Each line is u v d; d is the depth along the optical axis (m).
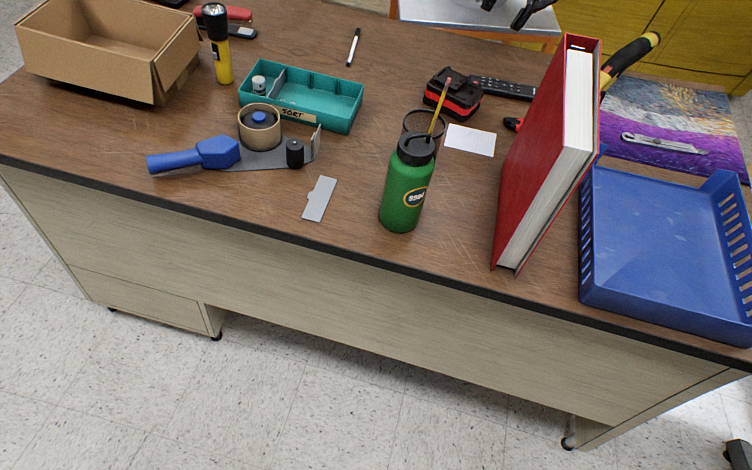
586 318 0.827
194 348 1.517
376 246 0.874
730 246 0.908
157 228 1.045
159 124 1.011
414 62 1.208
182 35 1.024
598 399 1.095
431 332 1.072
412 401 1.473
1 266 1.634
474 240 0.899
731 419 1.531
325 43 1.225
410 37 1.270
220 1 1.295
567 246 0.908
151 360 1.486
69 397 1.409
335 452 1.374
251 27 1.239
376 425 1.424
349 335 1.196
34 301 1.571
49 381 1.431
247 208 0.901
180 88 1.081
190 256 1.102
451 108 1.082
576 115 0.675
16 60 2.234
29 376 1.436
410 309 1.022
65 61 0.985
